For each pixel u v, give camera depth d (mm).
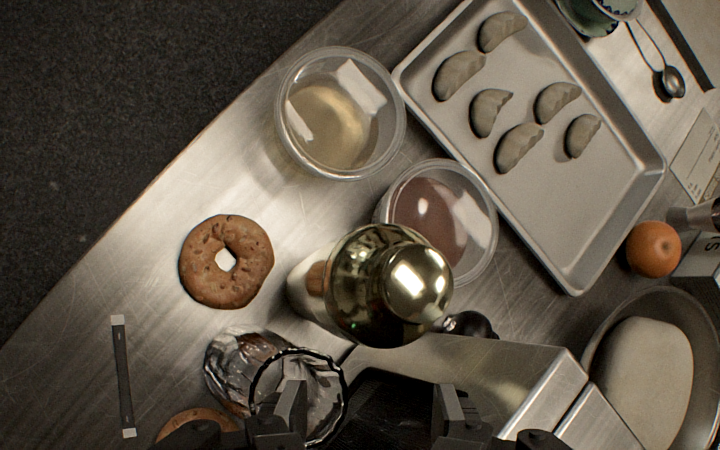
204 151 559
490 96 637
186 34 1369
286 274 598
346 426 548
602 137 719
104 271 538
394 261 379
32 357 521
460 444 159
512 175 677
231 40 1408
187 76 1382
